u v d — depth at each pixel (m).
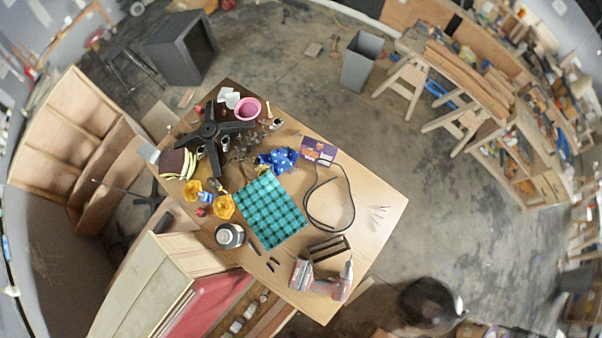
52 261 0.604
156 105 1.832
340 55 2.072
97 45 2.425
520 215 1.469
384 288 1.313
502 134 1.244
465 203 1.537
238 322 1.112
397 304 1.261
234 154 0.769
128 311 0.351
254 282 1.313
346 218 0.729
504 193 1.566
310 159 0.786
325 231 0.707
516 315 1.028
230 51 2.095
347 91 1.903
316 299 0.627
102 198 1.256
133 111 1.820
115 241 1.346
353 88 1.876
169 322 0.371
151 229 1.094
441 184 1.599
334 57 2.047
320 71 1.986
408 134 1.760
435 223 1.481
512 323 0.999
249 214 0.723
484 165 1.604
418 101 1.904
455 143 1.749
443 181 1.609
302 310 0.612
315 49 2.057
